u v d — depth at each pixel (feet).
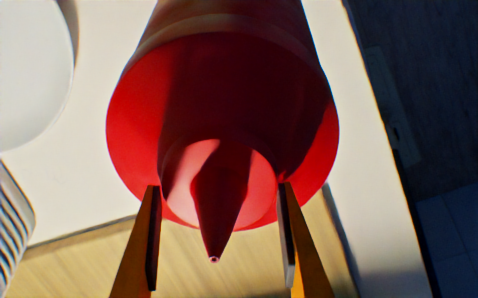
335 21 1.160
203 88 0.543
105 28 1.183
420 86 4.573
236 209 0.510
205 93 0.542
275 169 0.543
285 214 0.519
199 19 0.584
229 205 0.503
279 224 0.541
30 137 1.256
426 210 5.085
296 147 0.570
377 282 1.574
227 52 0.546
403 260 1.525
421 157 4.956
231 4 0.634
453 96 4.611
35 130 1.252
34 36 1.161
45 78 1.212
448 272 4.398
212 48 0.547
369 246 1.498
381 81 4.504
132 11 1.161
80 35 1.193
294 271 0.479
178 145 0.534
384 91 4.552
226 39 0.547
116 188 1.414
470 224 4.705
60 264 1.499
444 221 4.873
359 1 4.201
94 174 1.393
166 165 0.535
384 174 1.368
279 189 0.545
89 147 1.349
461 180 5.083
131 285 0.436
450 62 4.443
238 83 0.543
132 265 0.456
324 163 0.614
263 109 0.546
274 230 1.407
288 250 0.485
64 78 1.180
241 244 1.436
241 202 0.526
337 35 1.177
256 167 0.532
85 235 1.479
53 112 1.222
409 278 1.564
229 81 0.542
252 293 1.535
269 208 0.560
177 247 1.448
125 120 0.584
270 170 0.534
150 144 0.568
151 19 0.730
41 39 1.164
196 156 0.527
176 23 0.596
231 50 0.546
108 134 0.611
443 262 4.506
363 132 1.305
